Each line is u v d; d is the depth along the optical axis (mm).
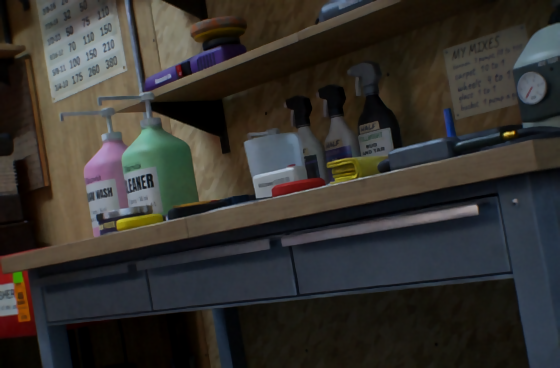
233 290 1631
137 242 1752
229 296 1640
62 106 3065
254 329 2481
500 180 1225
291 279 1525
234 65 2058
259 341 2471
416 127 2044
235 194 2490
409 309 2101
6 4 3269
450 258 1295
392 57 2074
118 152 2235
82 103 2979
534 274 1201
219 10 2473
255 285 1589
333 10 1949
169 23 2628
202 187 2586
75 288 2001
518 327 1903
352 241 1423
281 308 2400
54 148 3123
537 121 1523
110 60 2845
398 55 2062
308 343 2340
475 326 1978
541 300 1197
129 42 2771
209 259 1671
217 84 2249
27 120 3174
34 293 2125
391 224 1327
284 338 2401
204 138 2562
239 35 2272
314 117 2260
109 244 1819
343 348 2256
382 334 2164
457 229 1283
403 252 1354
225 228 1567
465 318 1994
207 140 2553
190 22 2562
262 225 1564
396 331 2133
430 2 1767
